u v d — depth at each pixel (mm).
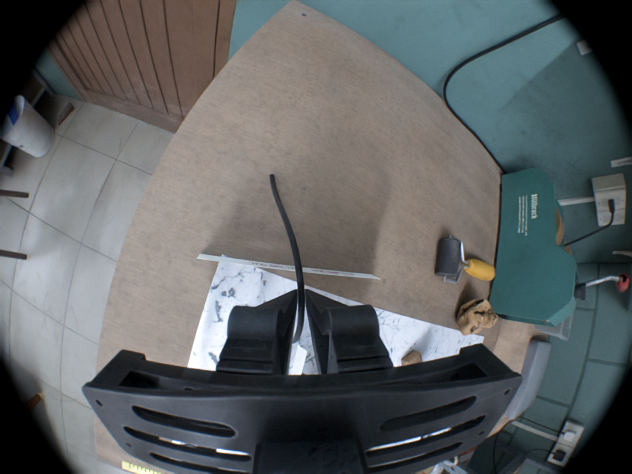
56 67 368
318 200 233
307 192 229
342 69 255
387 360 71
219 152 196
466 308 302
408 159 287
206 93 190
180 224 182
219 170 196
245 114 206
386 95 281
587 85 142
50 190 593
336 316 87
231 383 59
